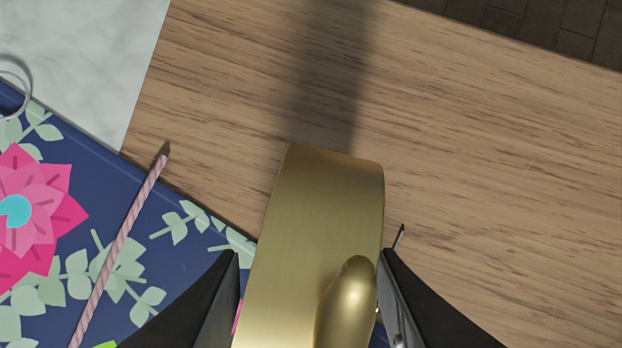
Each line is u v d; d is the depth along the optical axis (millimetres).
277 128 253
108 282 240
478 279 247
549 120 258
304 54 259
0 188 244
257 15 260
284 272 122
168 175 249
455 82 259
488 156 255
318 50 259
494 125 257
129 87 253
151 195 245
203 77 255
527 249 250
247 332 120
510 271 248
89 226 243
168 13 259
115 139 250
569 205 253
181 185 248
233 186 249
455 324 88
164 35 257
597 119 259
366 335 107
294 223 128
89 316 234
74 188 245
